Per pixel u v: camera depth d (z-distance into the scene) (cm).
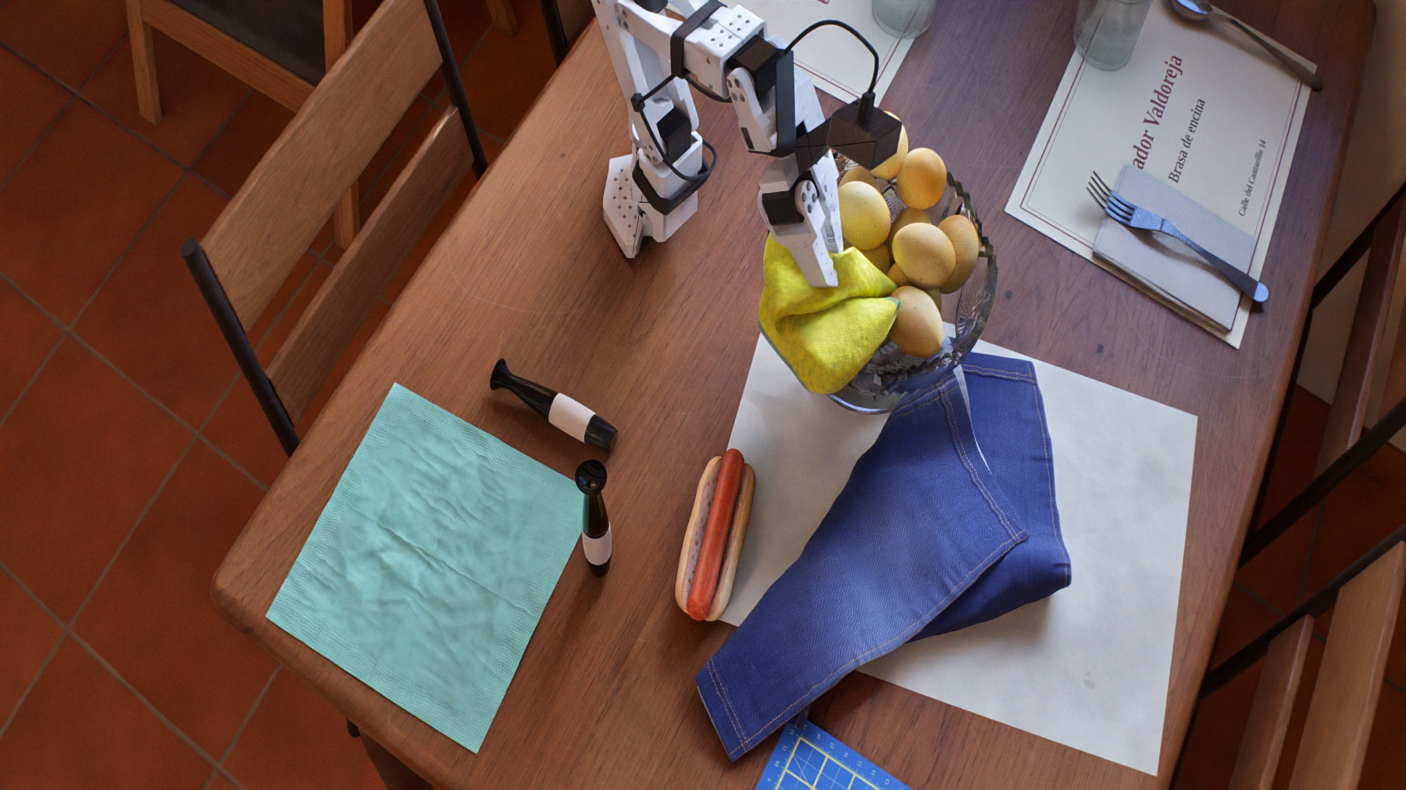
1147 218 127.5
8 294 217.5
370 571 111.8
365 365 121.1
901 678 108.0
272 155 119.2
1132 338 123.0
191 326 214.4
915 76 137.3
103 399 208.1
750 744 104.6
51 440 204.5
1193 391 120.4
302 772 181.2
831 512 112.1
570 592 111.3
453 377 120.6
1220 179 131.7
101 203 226.2
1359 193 171.4
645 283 125.3
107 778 179.8
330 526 113.6
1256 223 129.3
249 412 207.1
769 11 141.1
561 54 152.6
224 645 189.5
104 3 249.1
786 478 116.2
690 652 109.0
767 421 118.7
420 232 140.9
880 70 137.5
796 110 101.9
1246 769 112.4
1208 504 115.1
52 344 212.8
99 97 237.7
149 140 232.7
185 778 180.2
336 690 107.4
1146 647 109.0
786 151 101.1
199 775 180.5
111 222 224.3
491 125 233.5
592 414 116.4
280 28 202.3
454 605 110.4
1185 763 182.0
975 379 120.4
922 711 106.7
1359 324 134.8
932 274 109.3
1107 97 136.4
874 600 108.8
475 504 114.7
